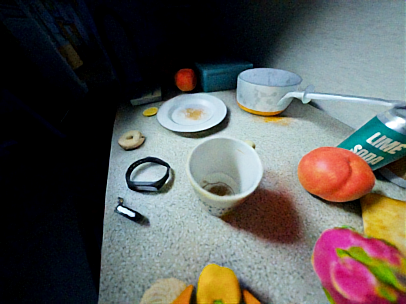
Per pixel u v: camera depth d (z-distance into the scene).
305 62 0.343
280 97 0.270
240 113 0.339
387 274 0.059
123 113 0.370
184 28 1.061
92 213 0.315
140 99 0.386
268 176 0.210
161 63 0.677
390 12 0.189
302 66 0.354
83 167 1.142
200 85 0.460
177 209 0.181
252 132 0.285
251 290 0.122
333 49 0.277
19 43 1.259
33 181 1.056
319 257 0.101
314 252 0.112
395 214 0.129
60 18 4.246
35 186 1.020
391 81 0.216
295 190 0.191
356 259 0.075
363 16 0.218
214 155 0.171
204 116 0.327
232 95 0.412
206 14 0.694
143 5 0.970
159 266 0.138
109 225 0.169
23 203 0.917
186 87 0.412
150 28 1.098
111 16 0.942
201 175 0.194
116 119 0.350
